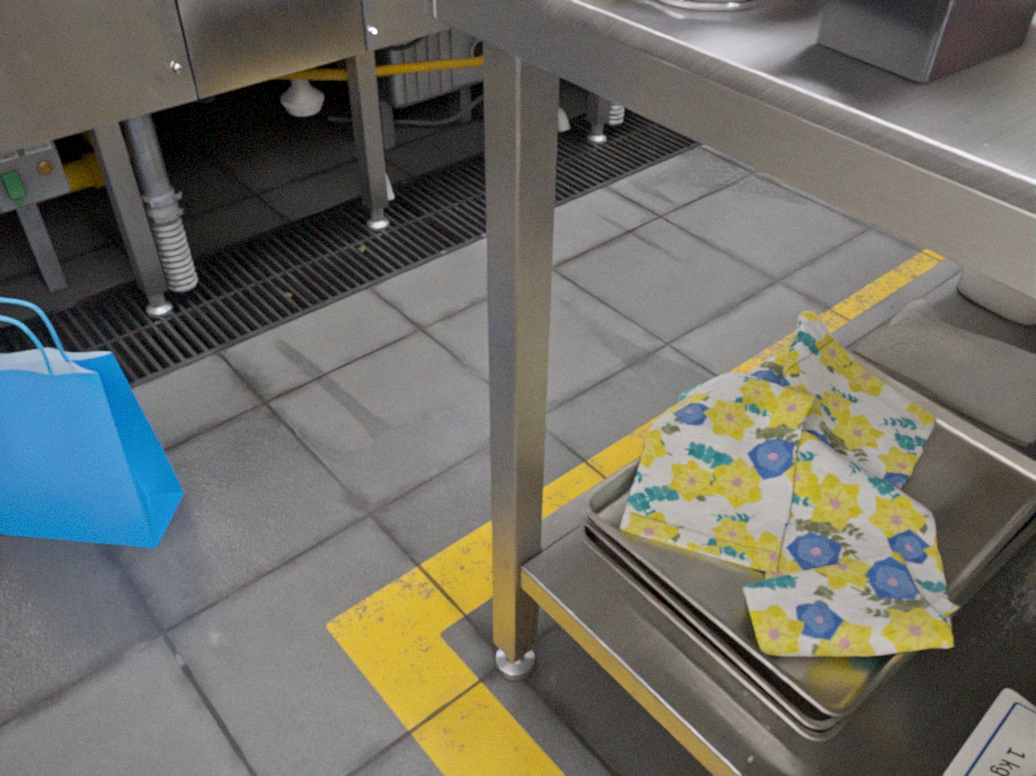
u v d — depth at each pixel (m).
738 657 0.806
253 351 1.528
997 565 0.906
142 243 1.502
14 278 1.679
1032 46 0.441
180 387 1.457
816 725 0.761
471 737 1.020
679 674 0.835
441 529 1.244
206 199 1.903
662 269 1.728
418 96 1.934
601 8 0.473
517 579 0.939
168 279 1.588
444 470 1.328
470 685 1.068
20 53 1.186
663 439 0.960
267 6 1.368
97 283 1.670
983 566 0.856
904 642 0.780
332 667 1.084
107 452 1.120
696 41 0.440
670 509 0.917
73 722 1.027
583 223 1.850
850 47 0.425
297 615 1.138
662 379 1.487
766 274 1.720
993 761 0.736
